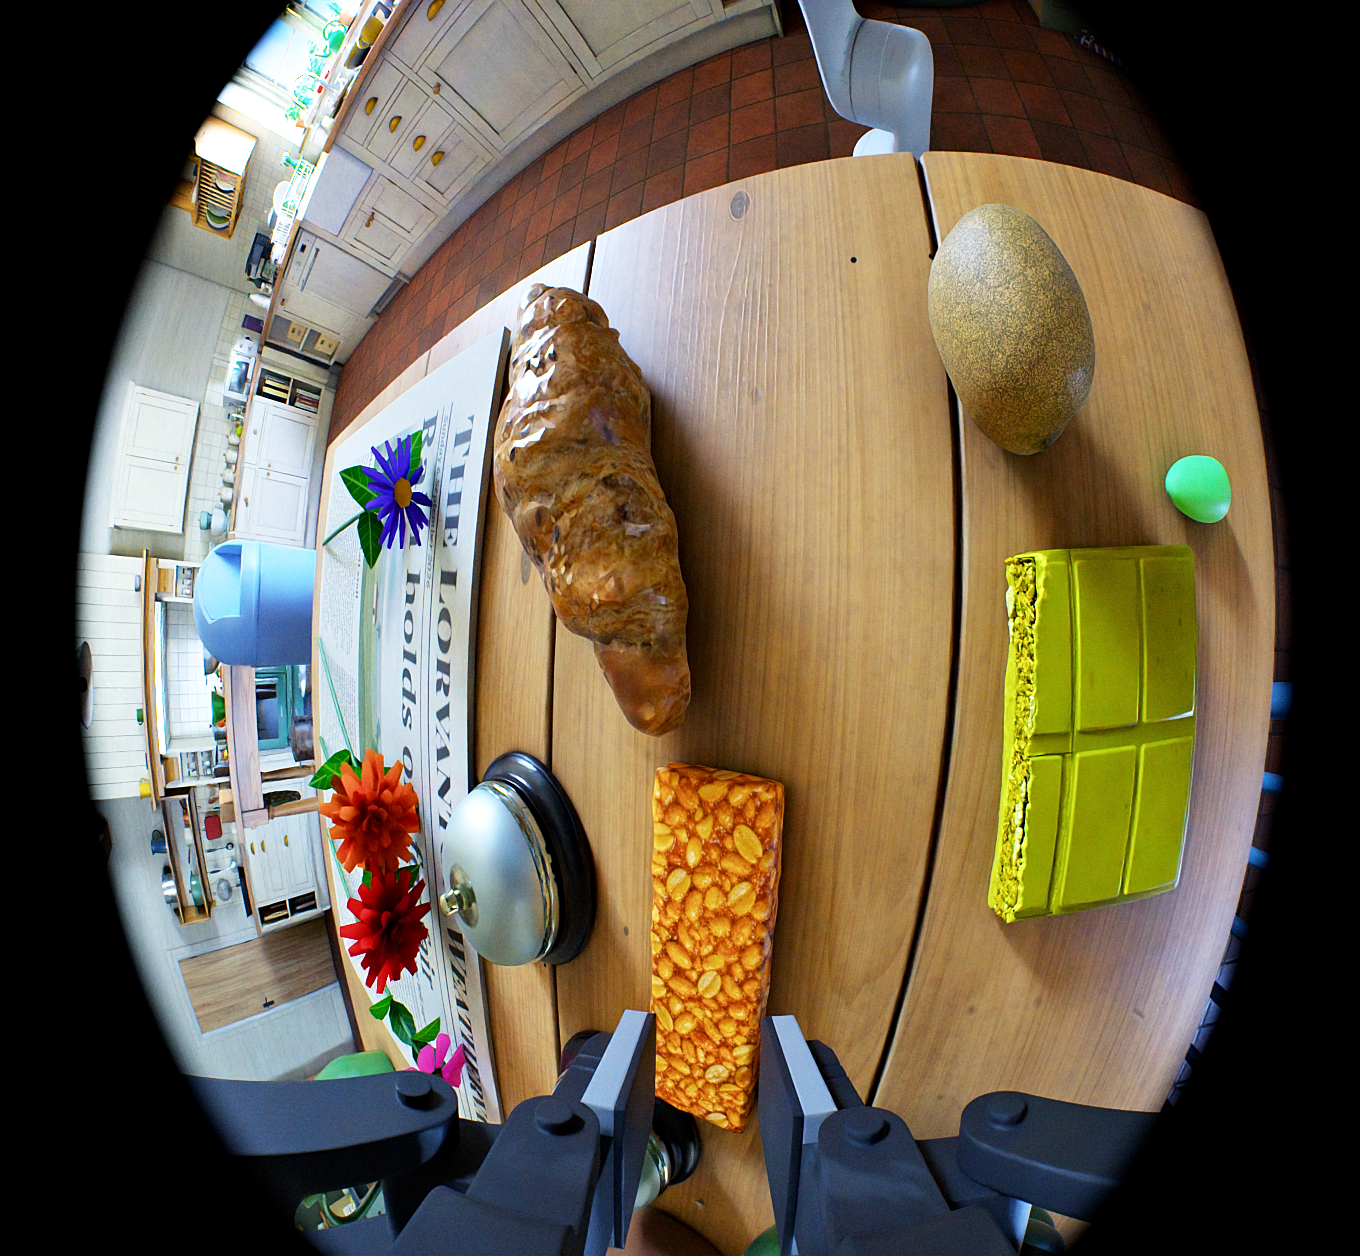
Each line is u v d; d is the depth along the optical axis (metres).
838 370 0.116
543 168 1.356
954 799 0.097
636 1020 0.067
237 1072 1.514
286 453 2.399
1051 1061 0.070
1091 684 0.068
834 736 0.115
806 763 0.119
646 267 0.151
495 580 0.187
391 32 0.602
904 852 0.103
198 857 1.715
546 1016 0.171
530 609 0.174
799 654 0.121
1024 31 0.455
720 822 0.116
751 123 0.906
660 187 1.050
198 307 1.476
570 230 1.230
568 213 1.244
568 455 0.111
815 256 0.118
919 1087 0.092
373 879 0.173
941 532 0.102
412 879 0.216
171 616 1.664
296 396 2.407
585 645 0.159
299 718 1.812
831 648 0.116
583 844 0.154
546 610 0.169
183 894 1.510
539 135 1.278
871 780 0.109
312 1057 2.462
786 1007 0.117
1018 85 0.514
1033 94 0.496
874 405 0.111
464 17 0.684
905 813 0.104
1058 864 0.070
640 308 0.151
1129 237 0.061
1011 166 0.081
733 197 0.133
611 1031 0.151
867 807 0.109
